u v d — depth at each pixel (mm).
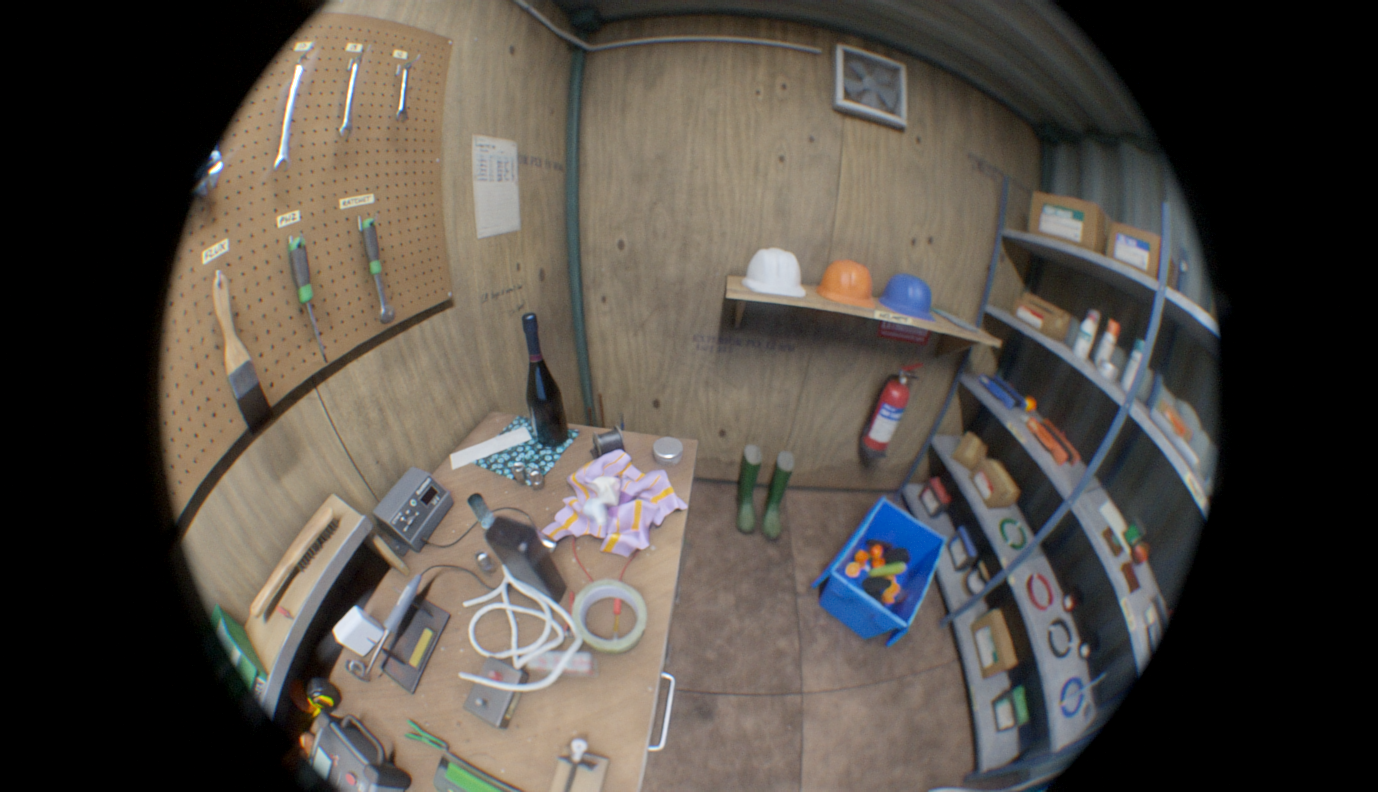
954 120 691
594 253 1237
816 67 728
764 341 1356
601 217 1155
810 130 883
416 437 551
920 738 487
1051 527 531
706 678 893
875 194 966
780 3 534
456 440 694
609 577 463
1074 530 546
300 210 164
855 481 1718
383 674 192
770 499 1593
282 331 192
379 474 435
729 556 1408
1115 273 297
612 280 1293
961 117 670
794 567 1345
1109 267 306
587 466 593
